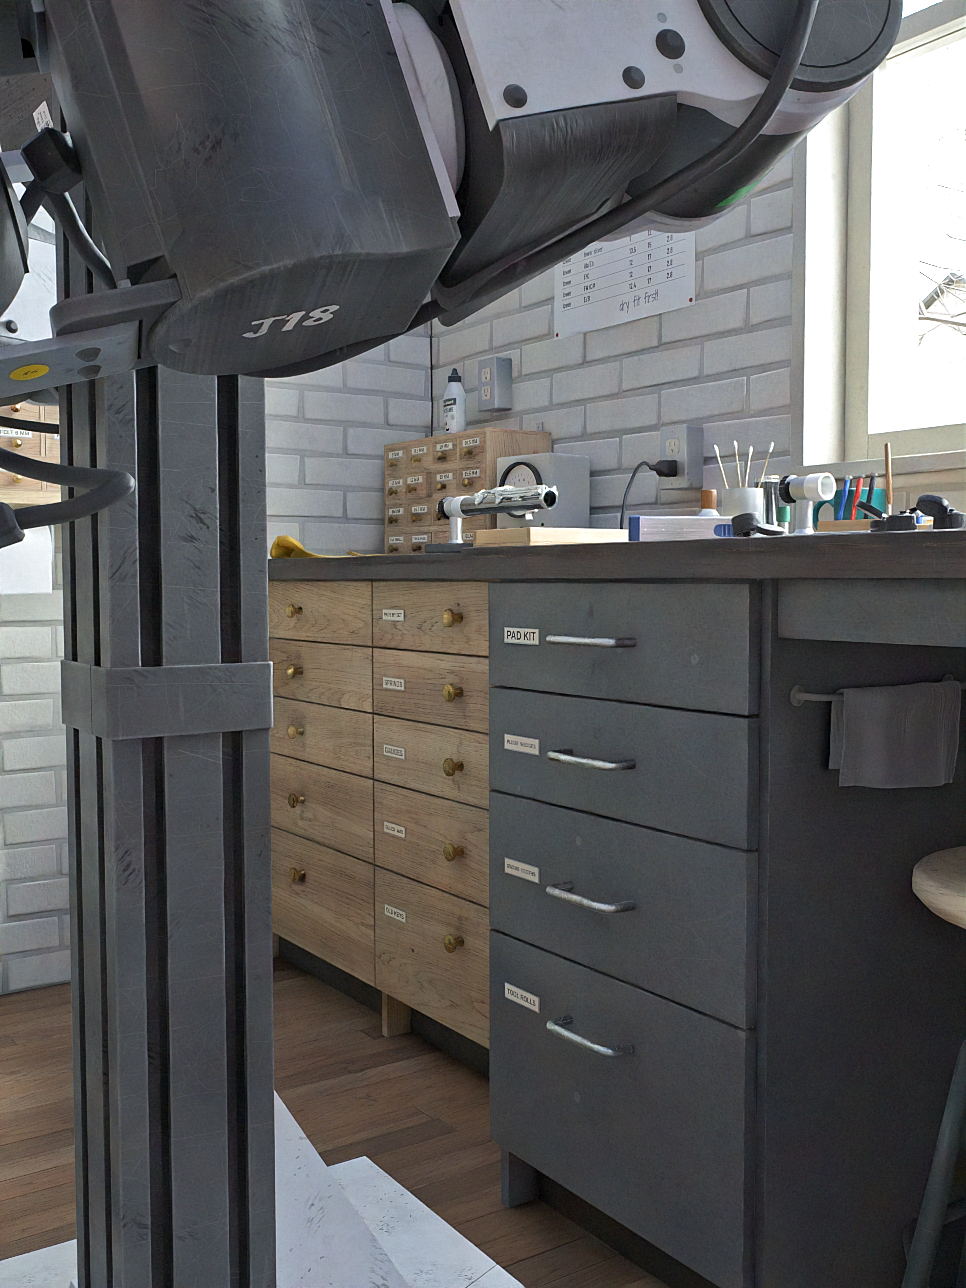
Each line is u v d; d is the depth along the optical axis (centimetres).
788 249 211.0
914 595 112.4
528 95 27.8
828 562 112.7
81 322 26.6
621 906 139.6
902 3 30.7
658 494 239.7
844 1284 136.6
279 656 257.1
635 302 242.5
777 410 214.5
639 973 140.5
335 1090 205.8
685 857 133.8
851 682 132.8
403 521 284.6
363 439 294.5
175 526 45.0
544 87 28.0
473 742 199.0
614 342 248.4
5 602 250.3
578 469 249.8
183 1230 46.4
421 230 28.0
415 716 213.4
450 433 281.3
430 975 212.3
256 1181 47.9
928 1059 143.3
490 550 156.5
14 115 58.0
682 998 134.9
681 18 29.2
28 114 57.4
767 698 126.0
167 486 44.8
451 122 29.0
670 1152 137.3
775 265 213.5
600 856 145.5
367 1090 205.9
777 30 29.6
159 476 44.7
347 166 27.7
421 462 277.4
